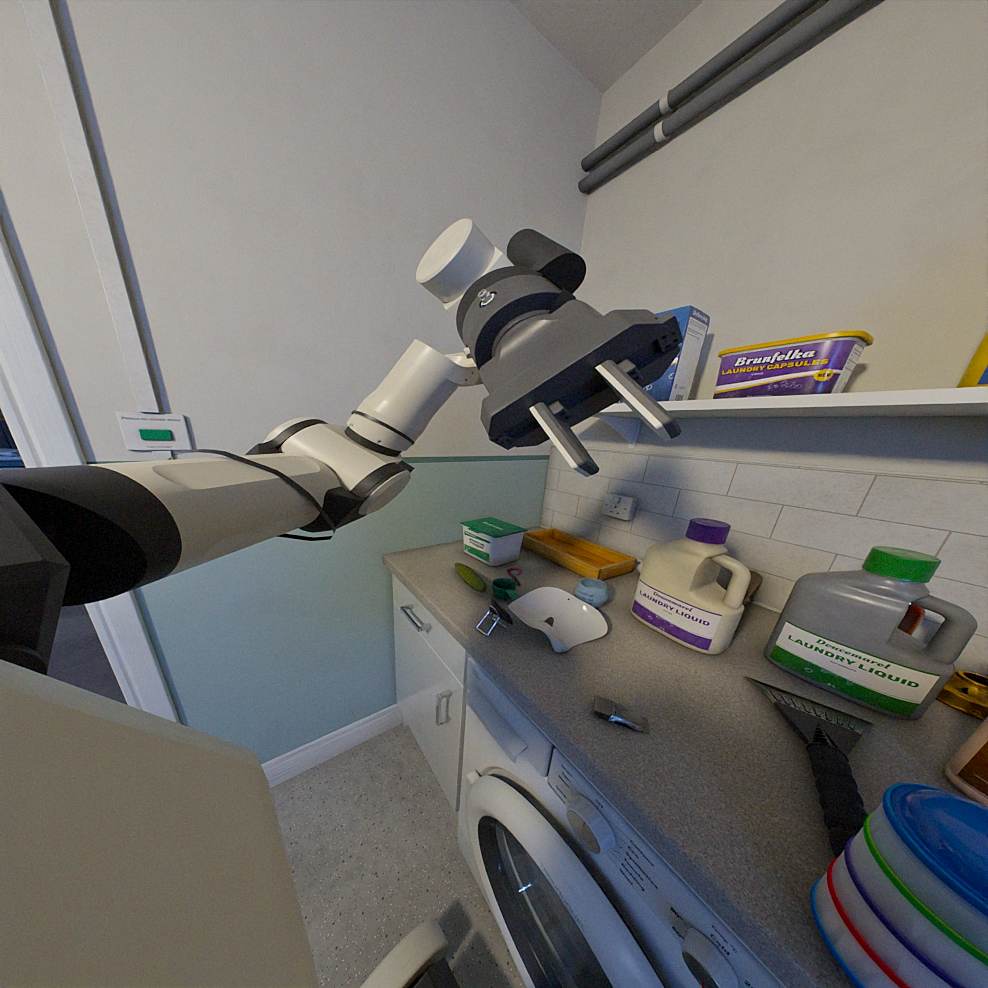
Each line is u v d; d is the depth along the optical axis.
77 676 1.309
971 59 0.440
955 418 0.490
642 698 0.446
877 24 0.495
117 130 0.460
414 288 0.740
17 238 0.443
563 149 0.829
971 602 0.496
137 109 0.463
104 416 0.540
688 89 0.665
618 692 0.455
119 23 0.434
